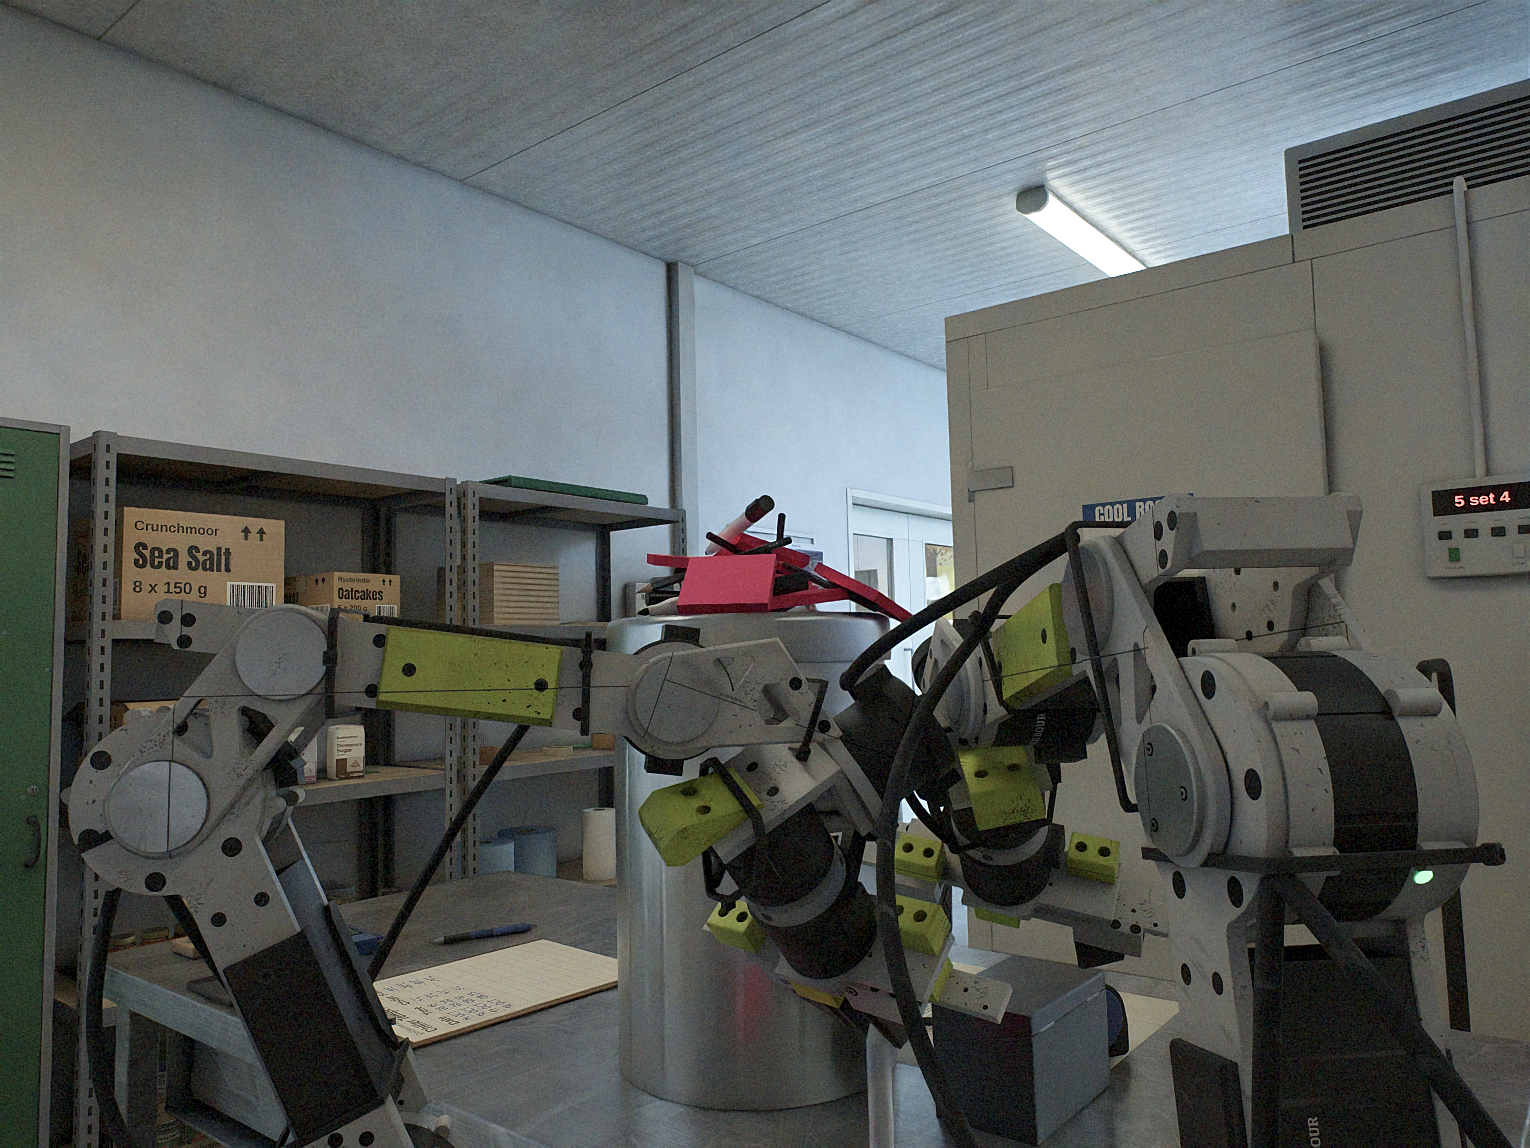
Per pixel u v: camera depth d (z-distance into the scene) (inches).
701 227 166.03
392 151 139.13
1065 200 159.20
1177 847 12.83
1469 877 95.07
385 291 138.04
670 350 179.73
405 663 19.96
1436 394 98.47
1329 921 10.72
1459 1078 9.69
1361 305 102.71
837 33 115.05
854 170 147.71
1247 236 174.88
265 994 19.07
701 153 141.68
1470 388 95.94
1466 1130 9.53
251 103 125.81
